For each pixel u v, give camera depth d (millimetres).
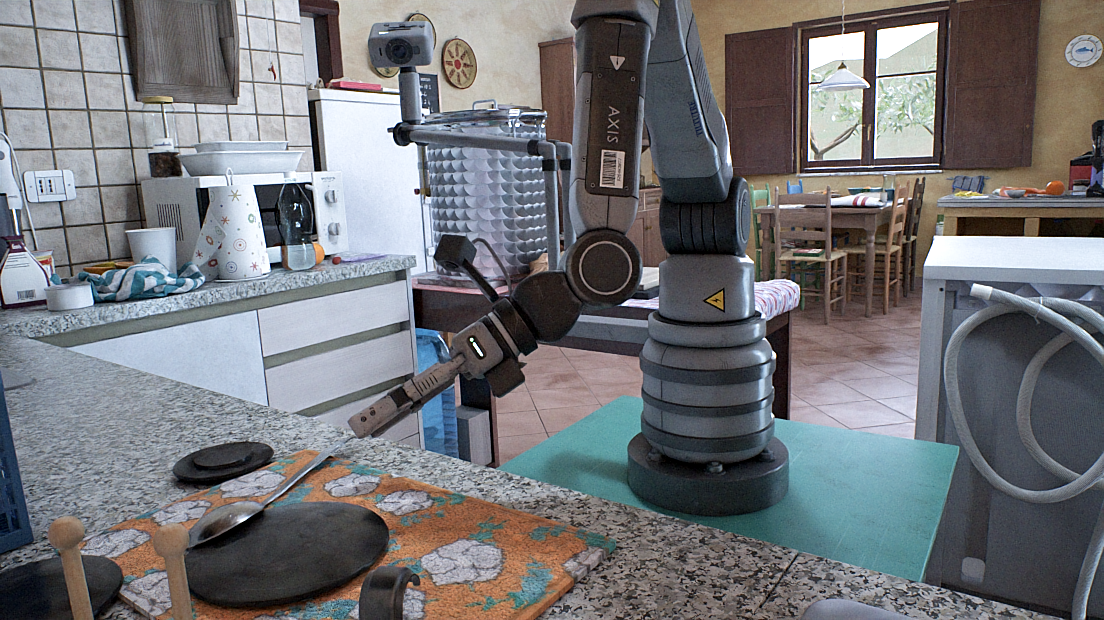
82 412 764
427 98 4807
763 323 855
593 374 3912
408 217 3067
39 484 576
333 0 4152
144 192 2011
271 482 553
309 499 521
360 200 2832
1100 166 3182
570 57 5586
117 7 1978
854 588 387
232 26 2199
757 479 833
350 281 2048
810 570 407
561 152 1023
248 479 561
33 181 1838
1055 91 5272
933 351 1499
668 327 850
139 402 791
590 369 4012
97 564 430
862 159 6203
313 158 2713
